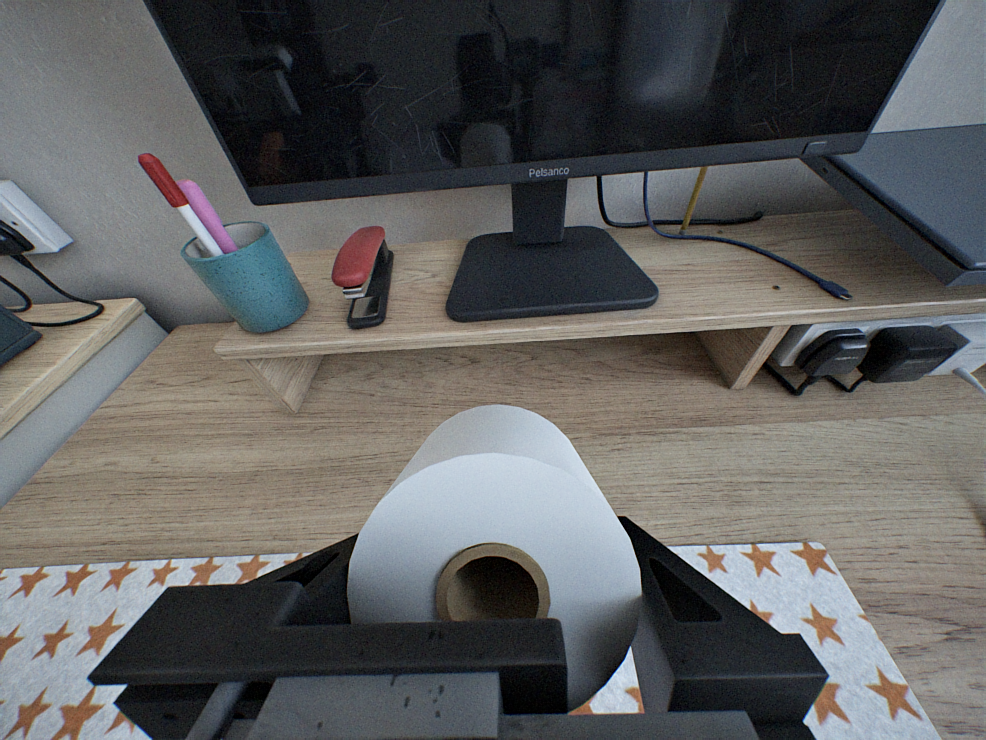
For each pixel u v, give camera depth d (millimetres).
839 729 218
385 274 395
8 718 250
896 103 393
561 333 328
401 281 397
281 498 355
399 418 414
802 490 323
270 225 487
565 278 354
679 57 245
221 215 475
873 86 260
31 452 416
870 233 395
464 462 88
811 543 290
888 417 368
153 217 476
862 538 292
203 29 229
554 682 60
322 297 386
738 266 369
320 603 81
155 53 353
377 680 59
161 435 422
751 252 386
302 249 514
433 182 297
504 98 259
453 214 479
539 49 241
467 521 90
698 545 298
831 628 252
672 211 481
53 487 383
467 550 89
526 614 96
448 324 337
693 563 286
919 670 236
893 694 227
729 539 299
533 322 330
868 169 322
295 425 418
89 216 473
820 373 347
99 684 63
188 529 340
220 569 309
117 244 504
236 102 256
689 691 75
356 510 341
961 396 379
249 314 327
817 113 271
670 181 452
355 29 231
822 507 312
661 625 83
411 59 242
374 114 263
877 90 262
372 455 382
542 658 58
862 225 408
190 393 468
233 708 61
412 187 300
